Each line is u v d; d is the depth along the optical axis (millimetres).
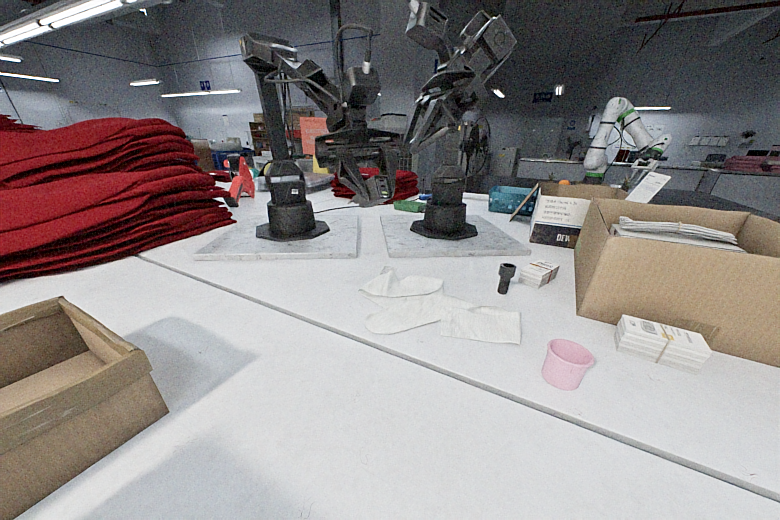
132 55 8428
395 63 4157
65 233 567
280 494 234
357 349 396
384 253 729
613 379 358
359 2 5682
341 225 892
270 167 735
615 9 6604
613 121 2160
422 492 238
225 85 8133
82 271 591
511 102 8232
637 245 409
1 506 206
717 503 236
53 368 338
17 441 204
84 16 2078
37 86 7054
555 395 333
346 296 527
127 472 246
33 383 318
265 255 666
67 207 601
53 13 2138
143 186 689
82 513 219
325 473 249
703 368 380
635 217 687
